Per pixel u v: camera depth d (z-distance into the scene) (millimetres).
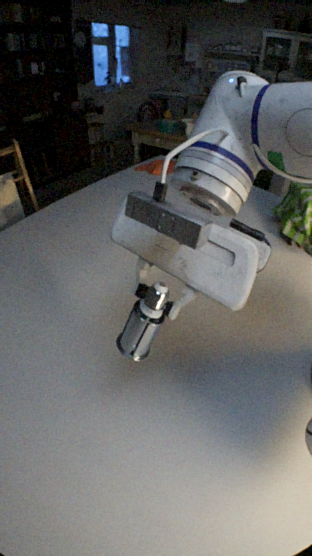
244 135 233
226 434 394
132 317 300
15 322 568
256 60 2778
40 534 260
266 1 2145
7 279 675
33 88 2373
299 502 287
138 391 460
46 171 2798
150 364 504
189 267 279
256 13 2349
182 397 451
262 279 684
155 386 468
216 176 246
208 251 273
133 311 299
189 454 371
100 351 524
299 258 756
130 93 3552
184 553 251
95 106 2978
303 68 2419
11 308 599
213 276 265
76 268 712
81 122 2694
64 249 775
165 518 293
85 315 593
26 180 1071
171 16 3096
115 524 284
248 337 547
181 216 217
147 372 491
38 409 421
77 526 277
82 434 394
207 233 224
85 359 508
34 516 279
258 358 506
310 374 465
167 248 294
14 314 585
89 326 570
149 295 287
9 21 1586
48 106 2309
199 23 2922
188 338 550
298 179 232
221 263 263
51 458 356
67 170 2894
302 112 172
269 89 200
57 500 304
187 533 274
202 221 214
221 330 563
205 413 426
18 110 2104
